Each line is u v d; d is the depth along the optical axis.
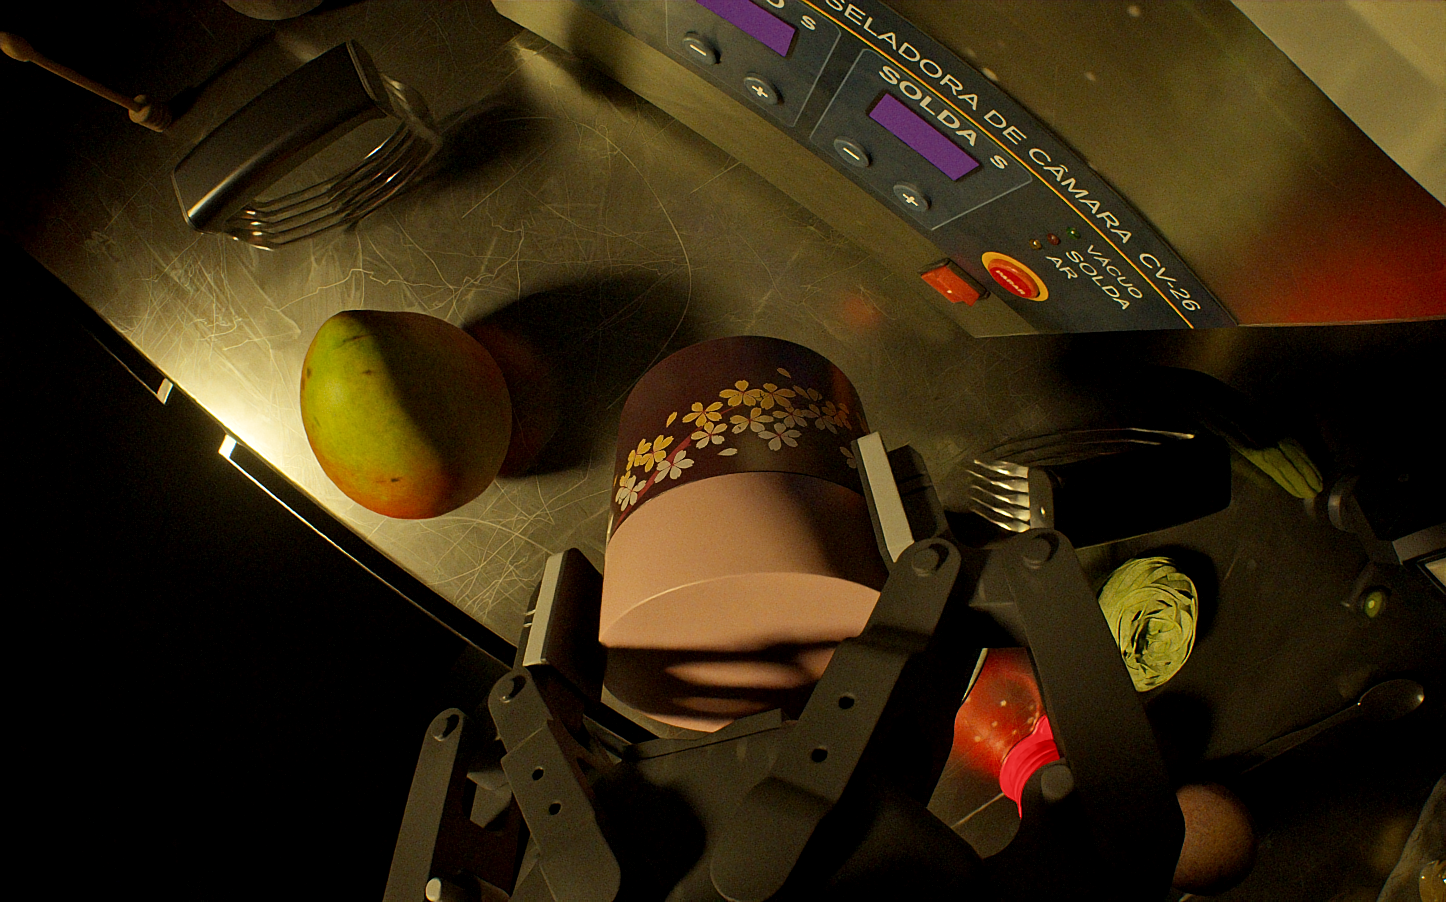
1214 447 0.284
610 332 0.395
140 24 0.357
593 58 0.340
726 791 0.101
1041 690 0.105
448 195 0.382
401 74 0.371
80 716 1.011
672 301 0.393
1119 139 0.142
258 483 0.459
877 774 0.094
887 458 0.142
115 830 0.988
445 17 0.366
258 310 0.388
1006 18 0.131
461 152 0.379
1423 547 0.322
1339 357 0.404
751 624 0.147
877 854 0.082
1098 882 0.069
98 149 0.368
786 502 0.148
